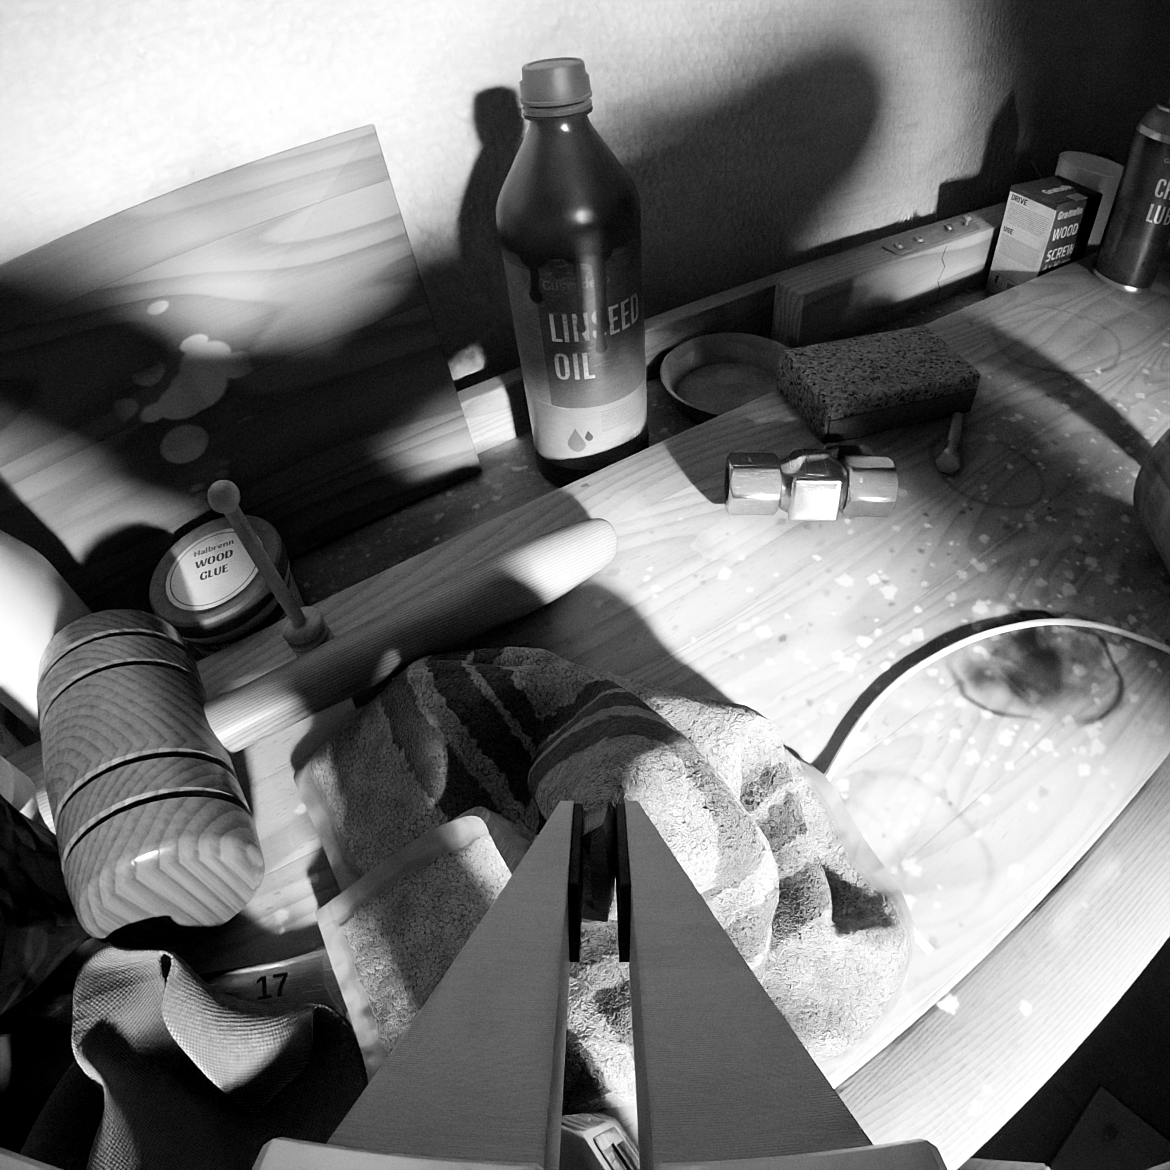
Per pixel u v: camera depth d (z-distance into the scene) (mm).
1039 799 243
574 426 406
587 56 391
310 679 269
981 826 239
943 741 265
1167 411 395
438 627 291
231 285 347
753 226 548
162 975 201
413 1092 69
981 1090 178
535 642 318
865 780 258
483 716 249
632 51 403
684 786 174
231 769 248
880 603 315
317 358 387
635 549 351
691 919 106
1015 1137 716
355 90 340
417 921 216
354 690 279
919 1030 195
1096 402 405
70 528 353
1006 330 468
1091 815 234
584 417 401
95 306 316
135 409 347
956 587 317
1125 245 485
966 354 449
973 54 537
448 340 473
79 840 194
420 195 400
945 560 329
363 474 430
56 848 237
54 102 260
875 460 340
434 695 258
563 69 283
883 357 401
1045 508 346
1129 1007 797
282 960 222
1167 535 274
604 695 232
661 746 181
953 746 263
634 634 317
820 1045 186
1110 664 278
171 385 352
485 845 225
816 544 343
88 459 344
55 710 227
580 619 325
